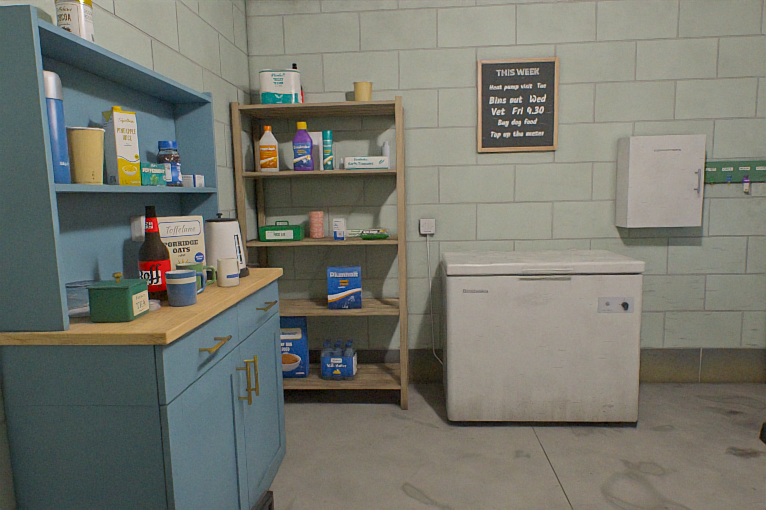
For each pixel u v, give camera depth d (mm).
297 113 2802
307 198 3032
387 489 2023
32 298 1143
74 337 1136
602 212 2935
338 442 2417
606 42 2821
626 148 2761
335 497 1978
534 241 2981
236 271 1682
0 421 1176
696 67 2806
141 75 1540
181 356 1231
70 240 1398
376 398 2927
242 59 2850
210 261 1814
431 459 2243
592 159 2902
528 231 2975
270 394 1981
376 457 2271
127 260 1670
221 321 1483
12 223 1124
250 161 2960
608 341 2427
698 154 2699
